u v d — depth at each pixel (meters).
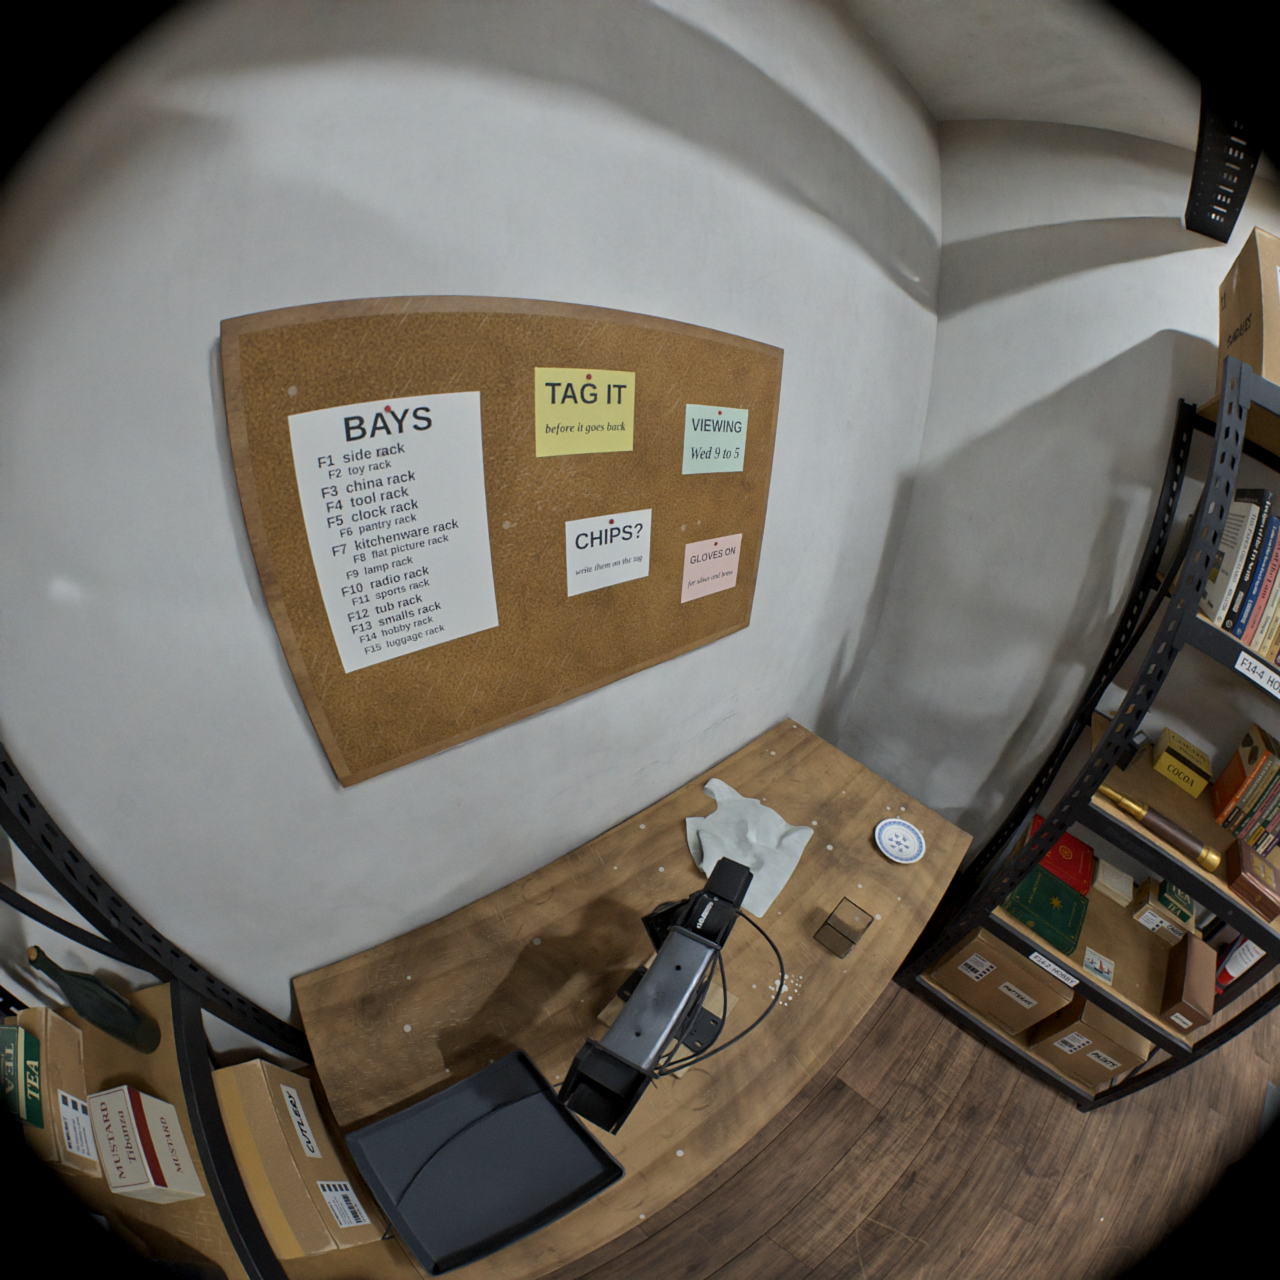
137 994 0.256
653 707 0.931
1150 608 0.649
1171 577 0.560
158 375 0.220
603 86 0.305
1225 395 0.255
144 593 0.290
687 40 0.289
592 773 0.896
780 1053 0.553
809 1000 0.637
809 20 0.305
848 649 1.556
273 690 0.436
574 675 0.708
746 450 0.738
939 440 1.258
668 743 1.028
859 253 0.734
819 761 1.207
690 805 1.069
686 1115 0.466
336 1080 0.421
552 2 0.178
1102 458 0.825
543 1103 0.471
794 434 0.853
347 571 0.424
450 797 0.685
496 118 0.279
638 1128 0.446
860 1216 0.517
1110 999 0.564
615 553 0.656
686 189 0.461
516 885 0.848
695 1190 0.686
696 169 0.449
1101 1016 0.632
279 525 0.355
